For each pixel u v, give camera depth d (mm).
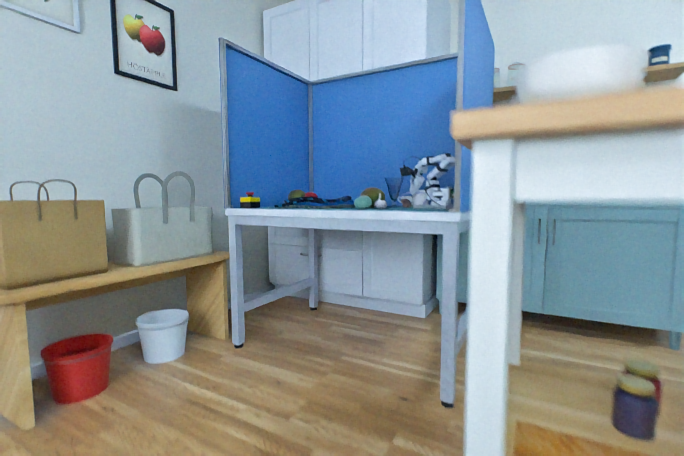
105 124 1696
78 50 1586
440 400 1280
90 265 1354
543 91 541
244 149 1825
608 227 1807
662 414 806
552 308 1952
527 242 1992
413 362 1620
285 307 2436
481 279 533
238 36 2407
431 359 1649
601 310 1844
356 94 2151
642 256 1750
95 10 1640
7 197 1394
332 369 1557
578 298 1894
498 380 532
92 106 1644
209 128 2227
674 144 430
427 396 1344
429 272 2260
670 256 1699
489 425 544
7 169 1390
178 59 2020
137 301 1866
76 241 1308
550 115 451
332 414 1235
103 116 1687
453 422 1188
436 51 2204
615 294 1815
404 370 1545
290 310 2371
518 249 1020
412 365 1591
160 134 1942
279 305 2482
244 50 1778
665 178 436
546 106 452
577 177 480
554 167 492
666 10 1961
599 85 501
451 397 1259
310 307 2380
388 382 1446
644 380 750
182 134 2061
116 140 1743
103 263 1396
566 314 1922
